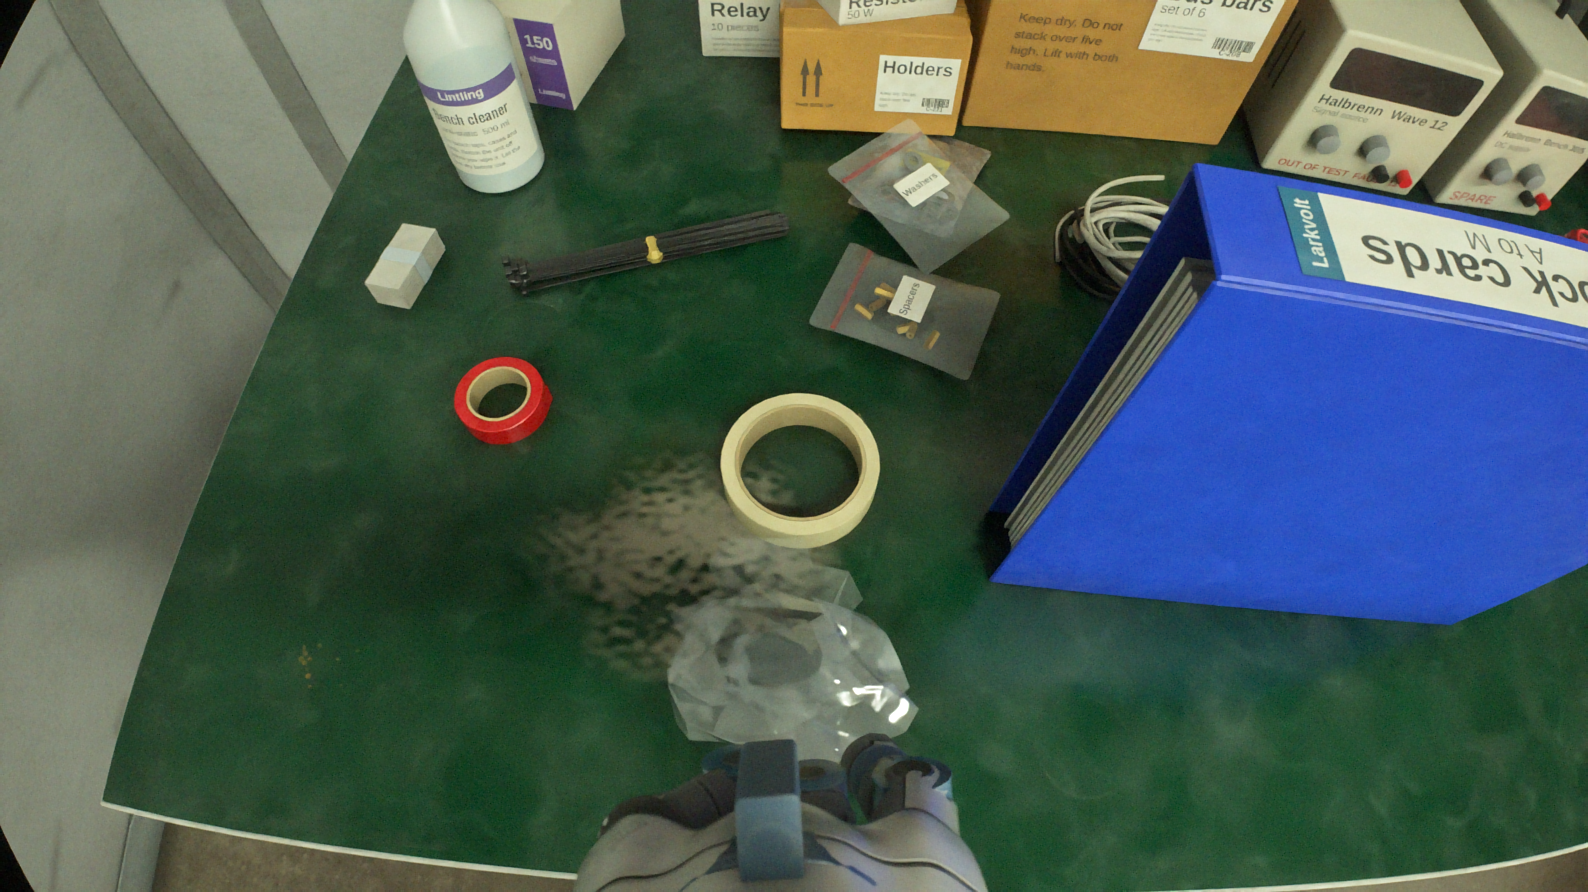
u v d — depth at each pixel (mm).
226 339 1196
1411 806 415
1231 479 326
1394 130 597
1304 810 414
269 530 464
